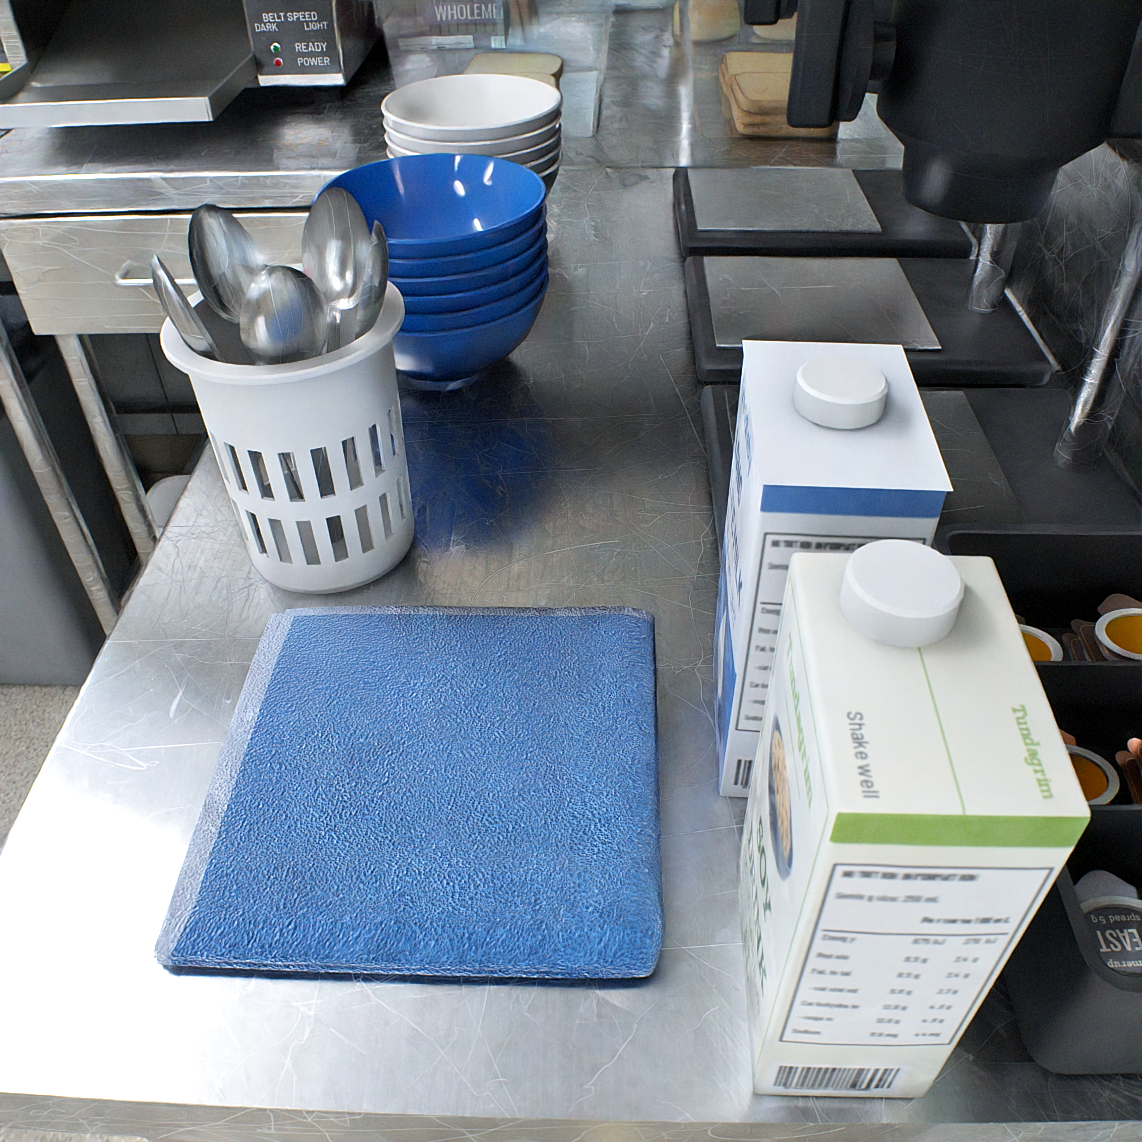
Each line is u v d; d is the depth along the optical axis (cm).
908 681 25.4
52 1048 35.2
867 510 32.2
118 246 106.1
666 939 38.2
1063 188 68.1
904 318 69.7
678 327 74.3
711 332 69.2
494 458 62.1
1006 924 25.4
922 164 44.8
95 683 48.5
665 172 98.2
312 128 110.5
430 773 43.0
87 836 42.0
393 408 49.7
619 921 37.2
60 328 112.9
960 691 25.1
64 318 112.0
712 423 60.9
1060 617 48.8
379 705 45.9
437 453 62.6
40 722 163.0
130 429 207.9
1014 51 38.4
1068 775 23.1
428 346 62.5
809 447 33.2
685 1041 35.3
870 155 101.5
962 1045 34.9
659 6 149.4
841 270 75.4
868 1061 31.4
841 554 29.1
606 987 36.8
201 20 117.6
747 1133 33.9
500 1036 35.5
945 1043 30.4
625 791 41.7
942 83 40.6
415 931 37.5
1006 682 25.3
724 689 41.5
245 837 40.7
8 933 38.6
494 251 59.6
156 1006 36.4
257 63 112.1
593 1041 35.3
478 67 117.5
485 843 40.4
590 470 61.0
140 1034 35.6
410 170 68.7
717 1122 33.2
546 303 77.5
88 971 37.4
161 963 37.4
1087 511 53.9
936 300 72.5
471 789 42.3
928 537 32.8
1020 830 22.6
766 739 32.9
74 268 107.9
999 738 23.9
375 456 57.7
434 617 50.2
